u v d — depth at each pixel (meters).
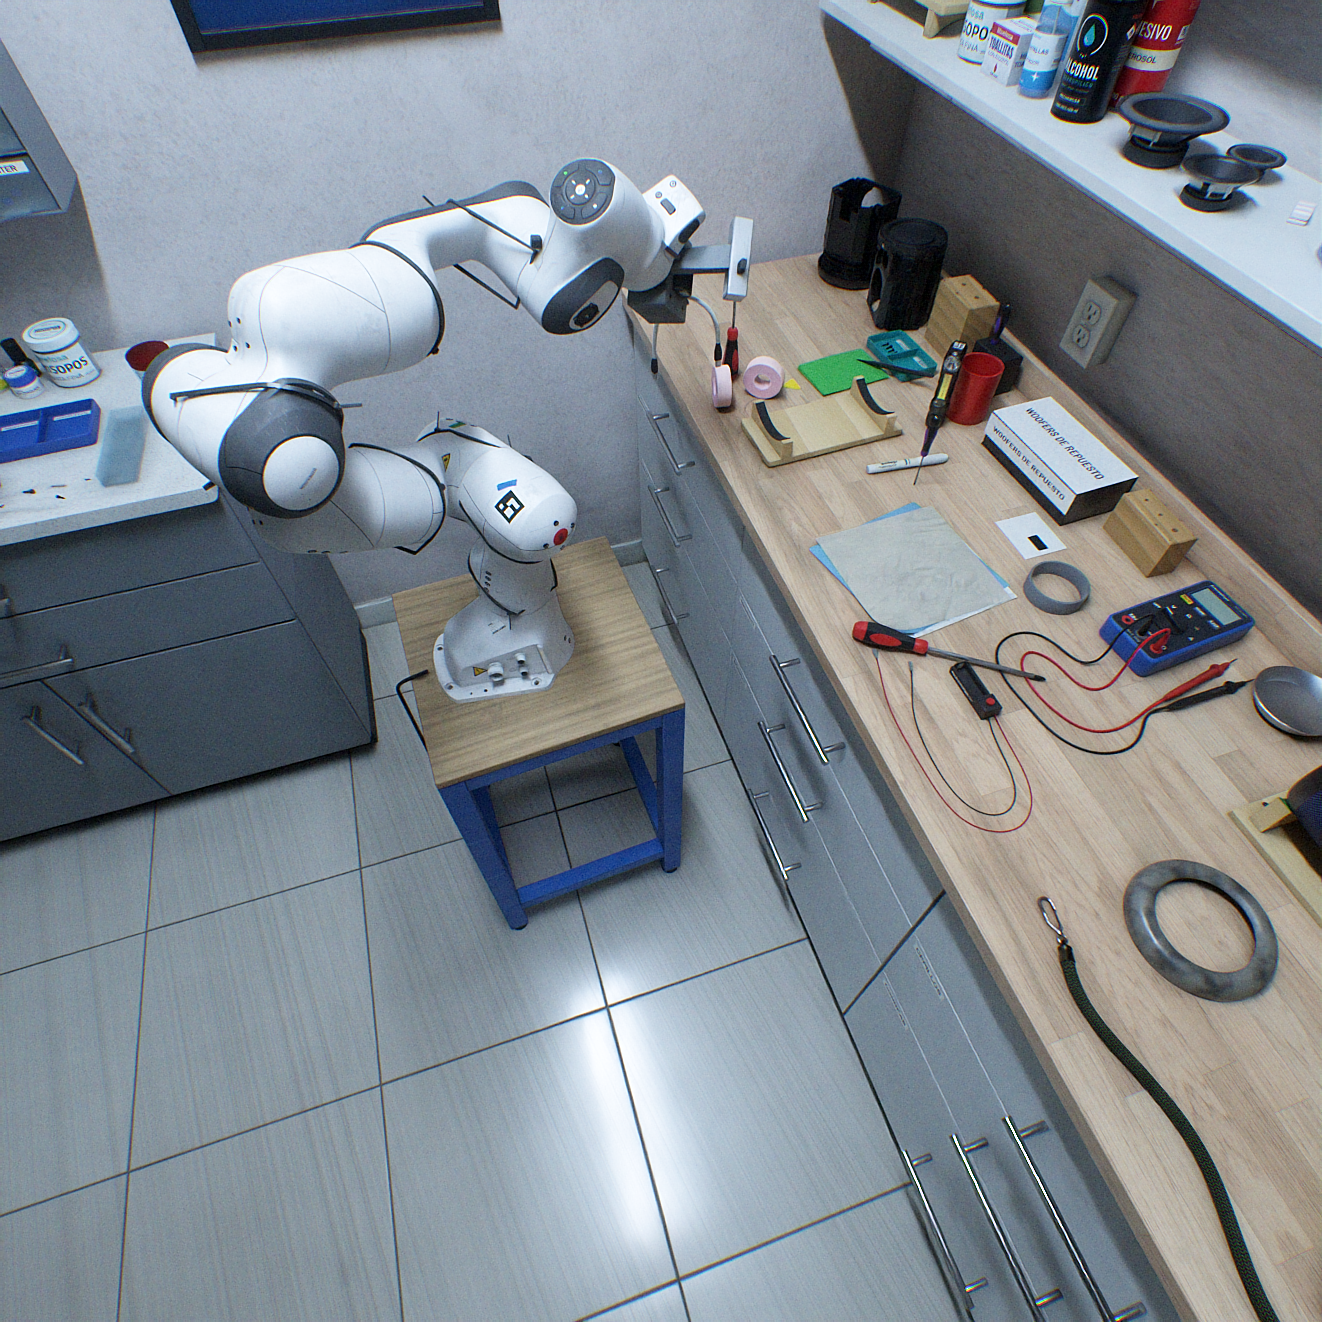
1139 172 0.898
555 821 1.817
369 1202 1.385
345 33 1.174
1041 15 1.047
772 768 1.523
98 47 1.115
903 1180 1.398
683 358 1.463
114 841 1.796
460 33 1.230
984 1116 0.992
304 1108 1.473
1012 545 1.165
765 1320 1.285
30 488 1.184
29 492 1.175
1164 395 1.156
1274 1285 0.651
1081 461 1.178
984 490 1.238
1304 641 1.007
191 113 1.204
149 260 1.337
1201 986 0.776
